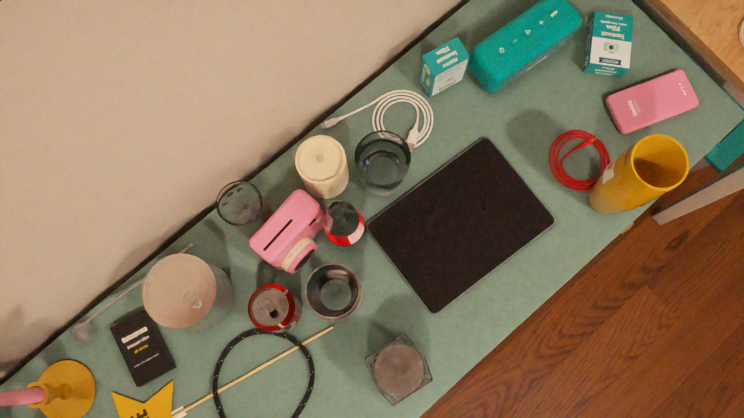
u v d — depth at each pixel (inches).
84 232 33.71
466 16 44.90
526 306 40.89
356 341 40.48
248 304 37.17
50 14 20.20
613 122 43.33
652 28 44.69
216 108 33.09
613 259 73.88
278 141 42.88
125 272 42.30
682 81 43.27
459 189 42.11
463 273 41.01
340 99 44.87
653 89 43.16
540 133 43.19
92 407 39.71
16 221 28.22
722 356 71.67
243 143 39.06
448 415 70.50
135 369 39.49
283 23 31.04
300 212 37.33
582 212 42.10
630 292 73.13
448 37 44.59
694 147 42.97
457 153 42.92
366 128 43.29
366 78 45.22
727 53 46.85
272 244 36.95
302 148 39.07
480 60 41.37
